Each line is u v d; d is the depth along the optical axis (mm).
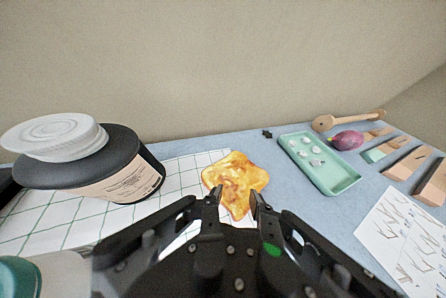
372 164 331
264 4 142
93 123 92
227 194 173
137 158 120
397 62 367
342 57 263
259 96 266
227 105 253
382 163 344
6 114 138
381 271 160
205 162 228
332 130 432
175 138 277
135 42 129
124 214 149
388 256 174
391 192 268
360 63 304
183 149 241
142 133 231
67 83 135
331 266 50
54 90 136
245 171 205
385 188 274
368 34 237
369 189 262
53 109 150
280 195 211
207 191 190
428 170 366
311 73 268
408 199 263
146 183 146
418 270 169
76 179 84
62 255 93
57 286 78
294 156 272
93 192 102
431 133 583
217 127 302
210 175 188
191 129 272
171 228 67
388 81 459
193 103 218
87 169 88
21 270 67
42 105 143
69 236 128
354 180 255
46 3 94
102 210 148
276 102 307
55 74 126
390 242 189
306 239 63
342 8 179
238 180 190
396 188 281
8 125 146
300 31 184
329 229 186
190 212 84
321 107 429
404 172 309
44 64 118
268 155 276
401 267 168
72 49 117
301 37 192
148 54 141
